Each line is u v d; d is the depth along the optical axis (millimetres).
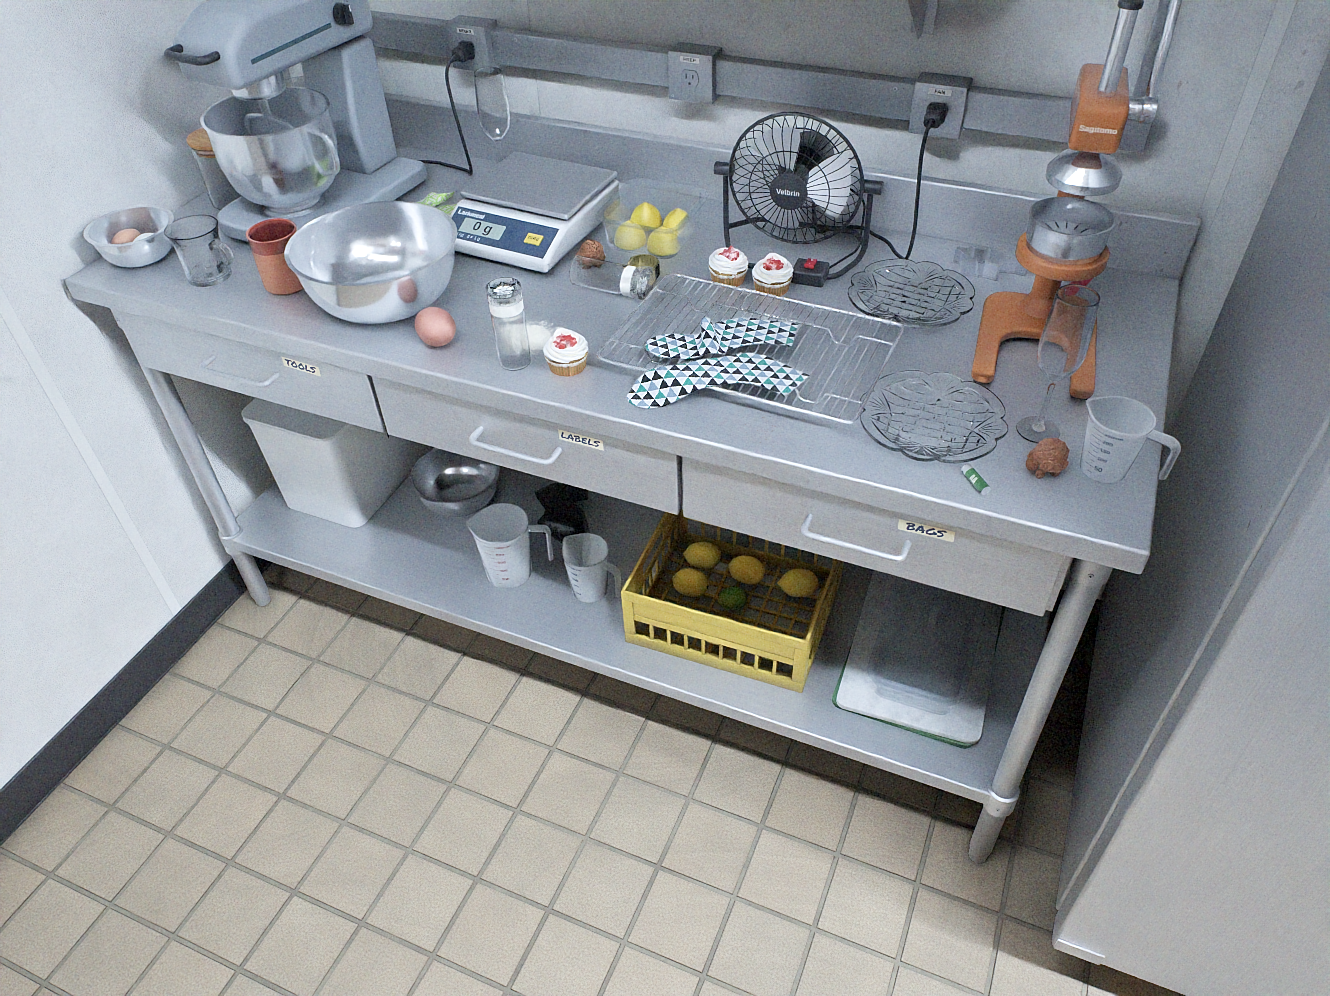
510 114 1958
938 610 1967
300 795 2002
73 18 1662
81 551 1950
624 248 1751
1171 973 1513
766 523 1448
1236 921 1366
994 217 1696
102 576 2012
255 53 1584
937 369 1480
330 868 1887
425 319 1516
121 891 1868
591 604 2032
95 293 1725
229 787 2019
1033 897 1811
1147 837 1324
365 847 1916
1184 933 1432
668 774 2014
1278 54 1407
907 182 1717
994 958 1736
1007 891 1822
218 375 1687
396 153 1956
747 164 1686
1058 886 1824
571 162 1963
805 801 1962
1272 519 1021
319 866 1891
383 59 2012
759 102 1757
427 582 2088
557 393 1462
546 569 2106
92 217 1788
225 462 2249
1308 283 1129
